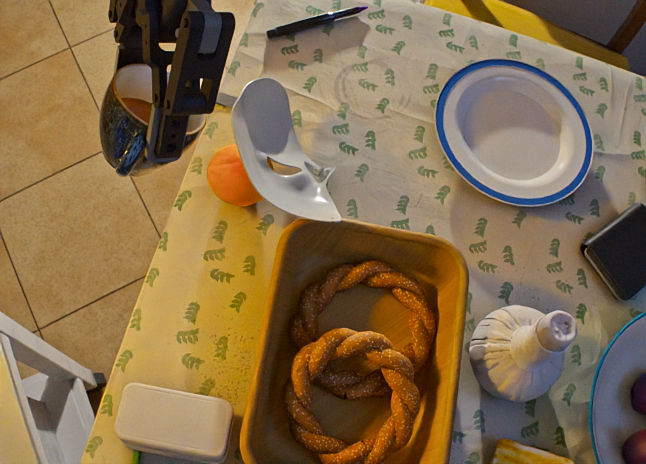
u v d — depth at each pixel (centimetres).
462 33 80.6
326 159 72.8
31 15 166.3
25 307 139.0
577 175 72.5
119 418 56.6
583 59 81.0
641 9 109.9
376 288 67.3
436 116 73.6
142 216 148.6
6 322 83.6
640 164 76.1
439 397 60.1
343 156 73.1
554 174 72.7
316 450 58.9
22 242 144.2
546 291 69.4
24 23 165.2
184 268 67.3
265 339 58.8
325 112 74.9
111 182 150.9
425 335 63.6
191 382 63.3
